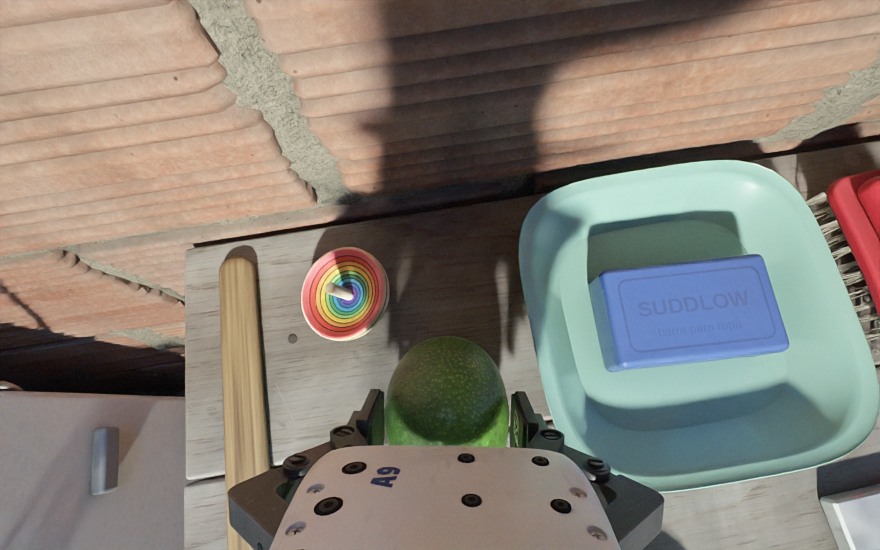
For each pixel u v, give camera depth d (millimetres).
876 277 263
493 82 207
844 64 237
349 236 309
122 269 351
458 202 325
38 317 412
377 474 143
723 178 286
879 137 334
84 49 157
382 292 264
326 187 291
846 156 318
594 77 219
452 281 299
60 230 270
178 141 214
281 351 289
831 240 294
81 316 431
